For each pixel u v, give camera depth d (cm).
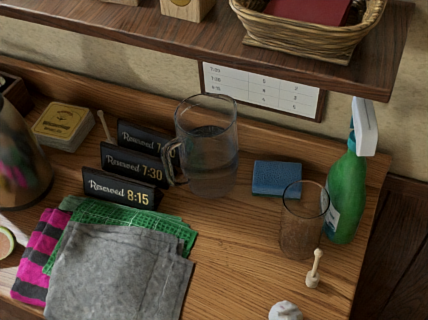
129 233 78.2
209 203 87.5
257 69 56.5
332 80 53.4
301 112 82.8
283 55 55.9
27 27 97.1
